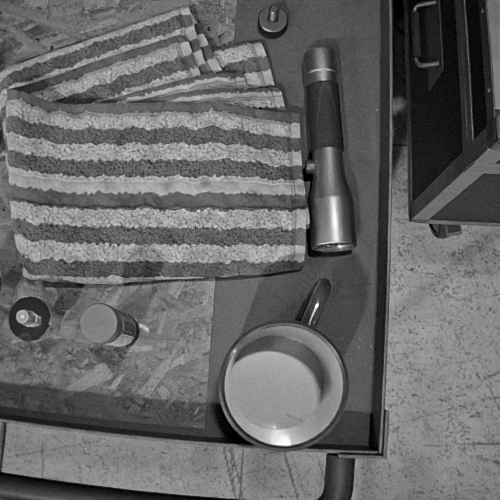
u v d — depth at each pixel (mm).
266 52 588
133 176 526
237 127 539
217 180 525
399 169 1447
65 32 591
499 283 1388
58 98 554
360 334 530
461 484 1288
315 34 592
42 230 506
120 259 517
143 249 517
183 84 553
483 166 908
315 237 521
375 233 550
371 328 532
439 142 1078
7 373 520
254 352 521
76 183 523
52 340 527
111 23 593
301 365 519
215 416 515
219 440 489
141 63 562
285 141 550
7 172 560
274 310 535
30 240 504
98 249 514
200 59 567
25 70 560
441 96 1075
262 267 528
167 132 535
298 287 539
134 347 526
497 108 820
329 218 517
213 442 477
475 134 896
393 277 1391
